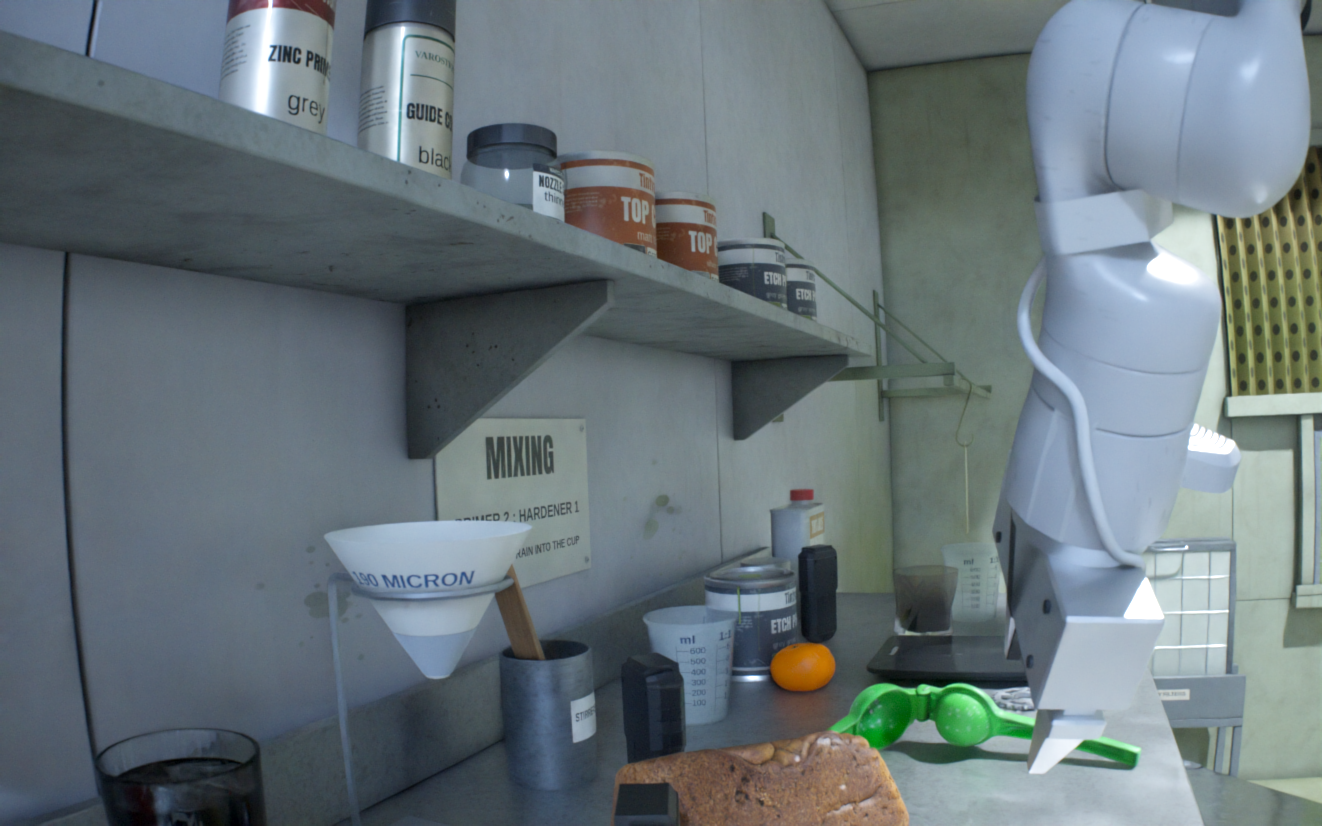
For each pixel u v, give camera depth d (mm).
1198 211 2457
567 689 681
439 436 717
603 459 1054
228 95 433
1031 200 2662
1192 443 365
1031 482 343
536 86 938
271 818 533
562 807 640
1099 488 320
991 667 911
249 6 431
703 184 1395
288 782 552
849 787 475
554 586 938
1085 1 278
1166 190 276
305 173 354
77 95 246
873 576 2511
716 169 1454
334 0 468
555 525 940
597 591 1025
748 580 989
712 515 1370
